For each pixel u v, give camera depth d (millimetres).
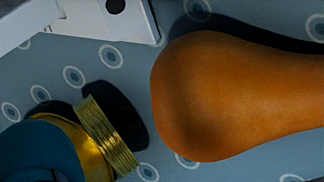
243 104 430
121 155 521
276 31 459
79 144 558
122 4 479
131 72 534
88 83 561
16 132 258
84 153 557
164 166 568
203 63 435
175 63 439
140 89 539
